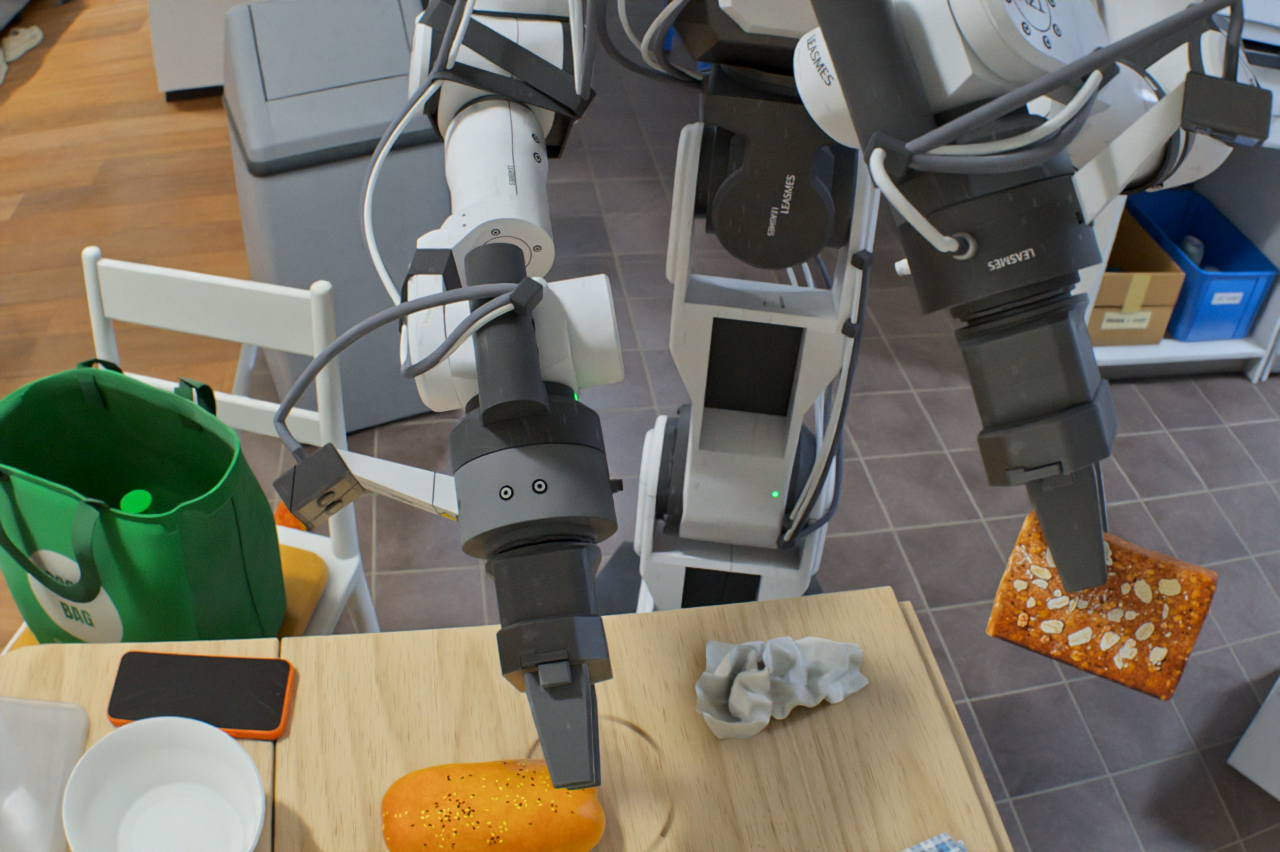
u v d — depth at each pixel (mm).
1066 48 454
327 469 602
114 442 1135
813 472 1050
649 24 4107
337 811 703
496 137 729
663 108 3461
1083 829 1524
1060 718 1697
